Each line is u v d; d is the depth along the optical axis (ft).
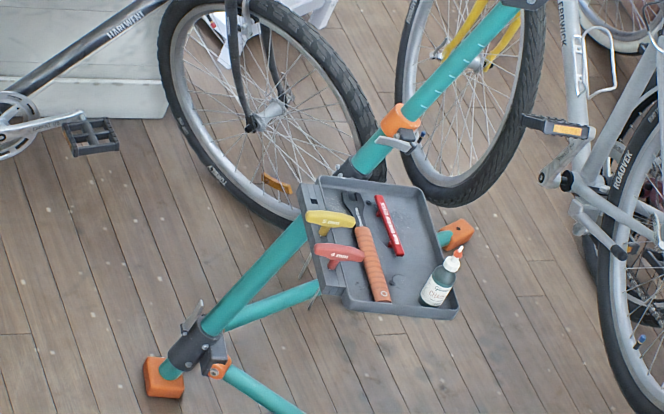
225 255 13.157
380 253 10.324
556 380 13.486
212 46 14.917
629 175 10.474
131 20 11.860
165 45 13.091
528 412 13.126
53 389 11.657
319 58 11.911
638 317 13.903
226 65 14.765
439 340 13.335
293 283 13.206
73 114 11.899
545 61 16.596
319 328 12.964
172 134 13.922
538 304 14.047
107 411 11.689
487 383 13.189
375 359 12.943
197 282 12.850
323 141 14.542
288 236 11.119
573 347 13.830
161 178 13.510
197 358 11.752
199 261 13.018
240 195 13.557
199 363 12.289
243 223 13.480
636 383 10.140
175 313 12.548
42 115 13.496
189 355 11.721
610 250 10.131
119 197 13.192
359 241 10.260
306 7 15.275
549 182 10.877
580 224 11.508
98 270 12.578
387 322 13.272
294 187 13.995
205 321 11.620
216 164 13.569
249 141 14.200
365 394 12.657
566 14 11.399
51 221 12.758
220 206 13.523
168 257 12.926
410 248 10.452
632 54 16.611
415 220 10.654
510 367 13.406
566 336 13.893
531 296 14.098
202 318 11.708
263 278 11.315
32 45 12.966
